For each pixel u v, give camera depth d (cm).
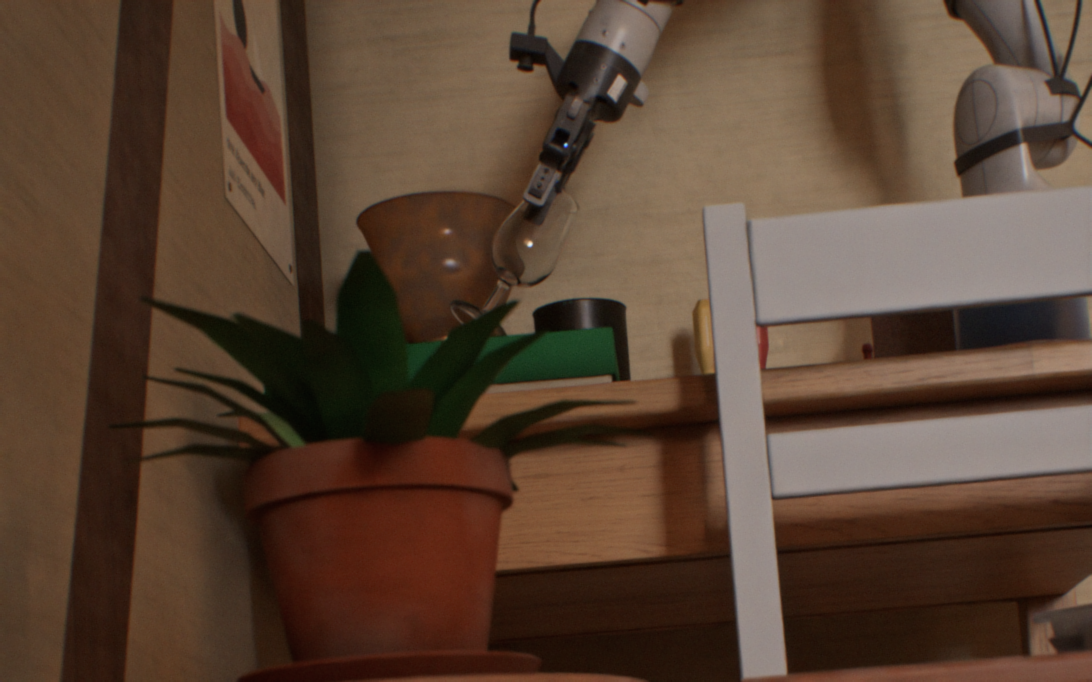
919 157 235.8
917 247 157.1
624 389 165.6
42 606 129.1
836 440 153.8
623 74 198.1
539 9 241.2
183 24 180.7
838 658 229.6
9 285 128.1
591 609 200.2
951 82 236.5
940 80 236.7
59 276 138.4
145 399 157.0
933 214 157.3
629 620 211.4
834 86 237.5
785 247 157.8
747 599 151.2
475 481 109.9
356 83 241.8
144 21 166.9
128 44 161.3
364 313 104.8
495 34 241.2
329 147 241.1
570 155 197.1
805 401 165.0
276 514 110.4
